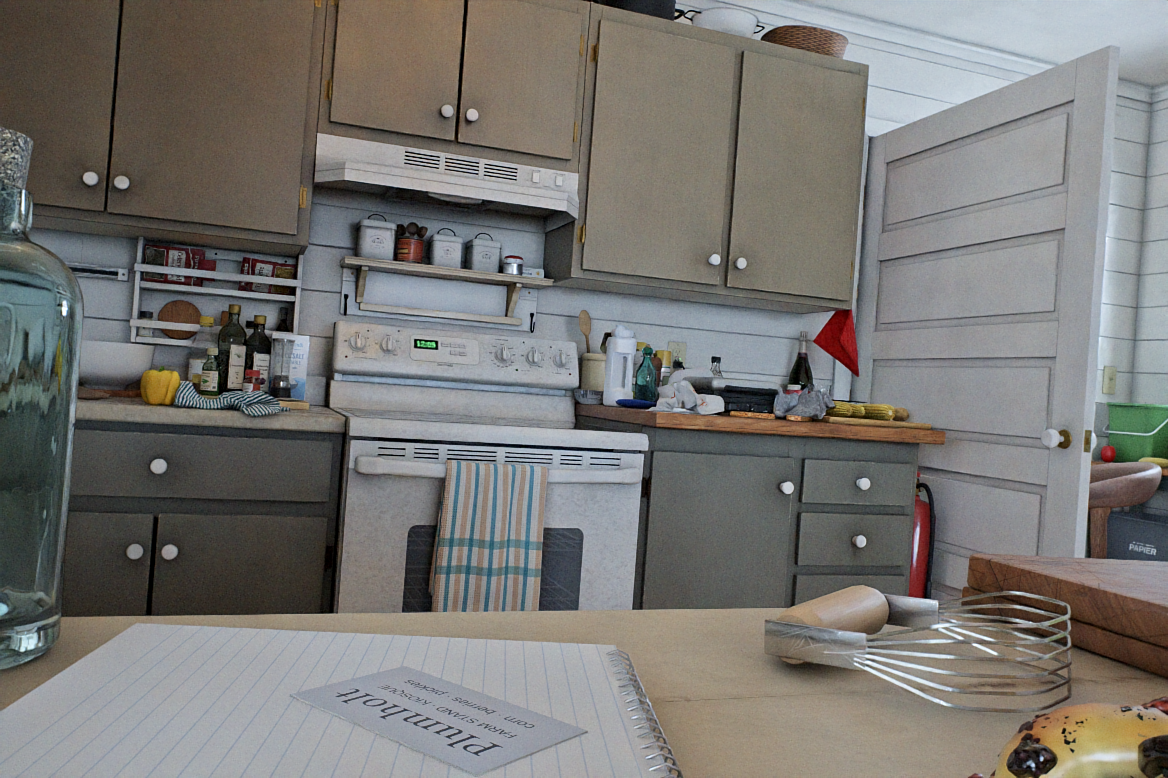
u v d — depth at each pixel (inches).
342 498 88.21
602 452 95.14
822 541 105.66
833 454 106.83
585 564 94.90
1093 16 132.07
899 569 110.24
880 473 108.16
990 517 110.32
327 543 90.05
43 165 91.85
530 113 108.58
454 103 105.54
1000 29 138.77
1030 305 106.75
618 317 126.32
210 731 11.17
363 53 102.04
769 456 103.71
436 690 13.13
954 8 132.77
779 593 103.88
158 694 12.28
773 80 119.42
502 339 115.35
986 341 112.72
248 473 86.78
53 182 92.17
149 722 11.31
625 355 111.11
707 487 100.59
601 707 12.97
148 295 106.67
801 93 120.86
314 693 12.66
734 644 18.27
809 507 105.87
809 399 107.78
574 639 17.78
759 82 118.74
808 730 13.74
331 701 12.40
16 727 10.89
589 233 111.34
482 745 11.26
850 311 125.57
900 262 130.45
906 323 128.23
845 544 106.72
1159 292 154.69
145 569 83.98
